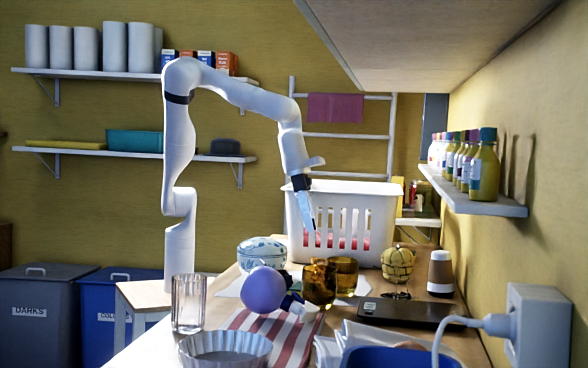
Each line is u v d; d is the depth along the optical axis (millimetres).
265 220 3280
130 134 3094
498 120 1221
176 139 1938
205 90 3266
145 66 3061
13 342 3128
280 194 3258
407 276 1731
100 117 3354
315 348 1179
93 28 3095
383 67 1566
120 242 3397
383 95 3147
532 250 870
